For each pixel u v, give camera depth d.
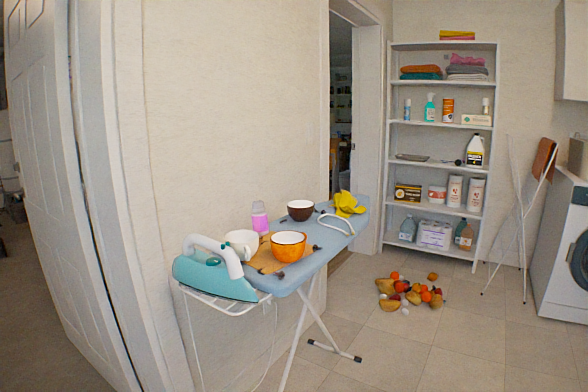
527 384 1.246
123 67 0.710
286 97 1.368
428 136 2.664
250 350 1.403
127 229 0.813
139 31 0.723
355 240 2.892
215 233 1.120
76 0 0.690
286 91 1.361
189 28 0.874
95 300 0.994
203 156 1.021
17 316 1.735
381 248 2.849
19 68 0.994
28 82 0.956
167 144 0.892
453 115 2.401
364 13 1.997
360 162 2.678
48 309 1.874
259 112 1.230
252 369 1.413
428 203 2.644
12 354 1.385
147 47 0.770
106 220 0.845
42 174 1.027
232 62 1.058
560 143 2.040
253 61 1.149
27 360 1.371
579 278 1.503
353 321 1.926
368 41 2.358
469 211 2.406
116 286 0.943
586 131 1.896
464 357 1.518
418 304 2.023
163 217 0.917
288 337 1.676
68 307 1.327
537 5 1.855
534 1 1.858
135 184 0.802
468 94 2.376
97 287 0.976
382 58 2.368
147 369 1.020
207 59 0.961
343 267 2.637
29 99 0.974
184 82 0.903
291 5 1.286
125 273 0.859
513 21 2.002
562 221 1.605
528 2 1.887
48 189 1.016
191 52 0.901
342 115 9.535
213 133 1.043
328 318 1.967
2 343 1.450
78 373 1.365
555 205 1.818
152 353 0.927
